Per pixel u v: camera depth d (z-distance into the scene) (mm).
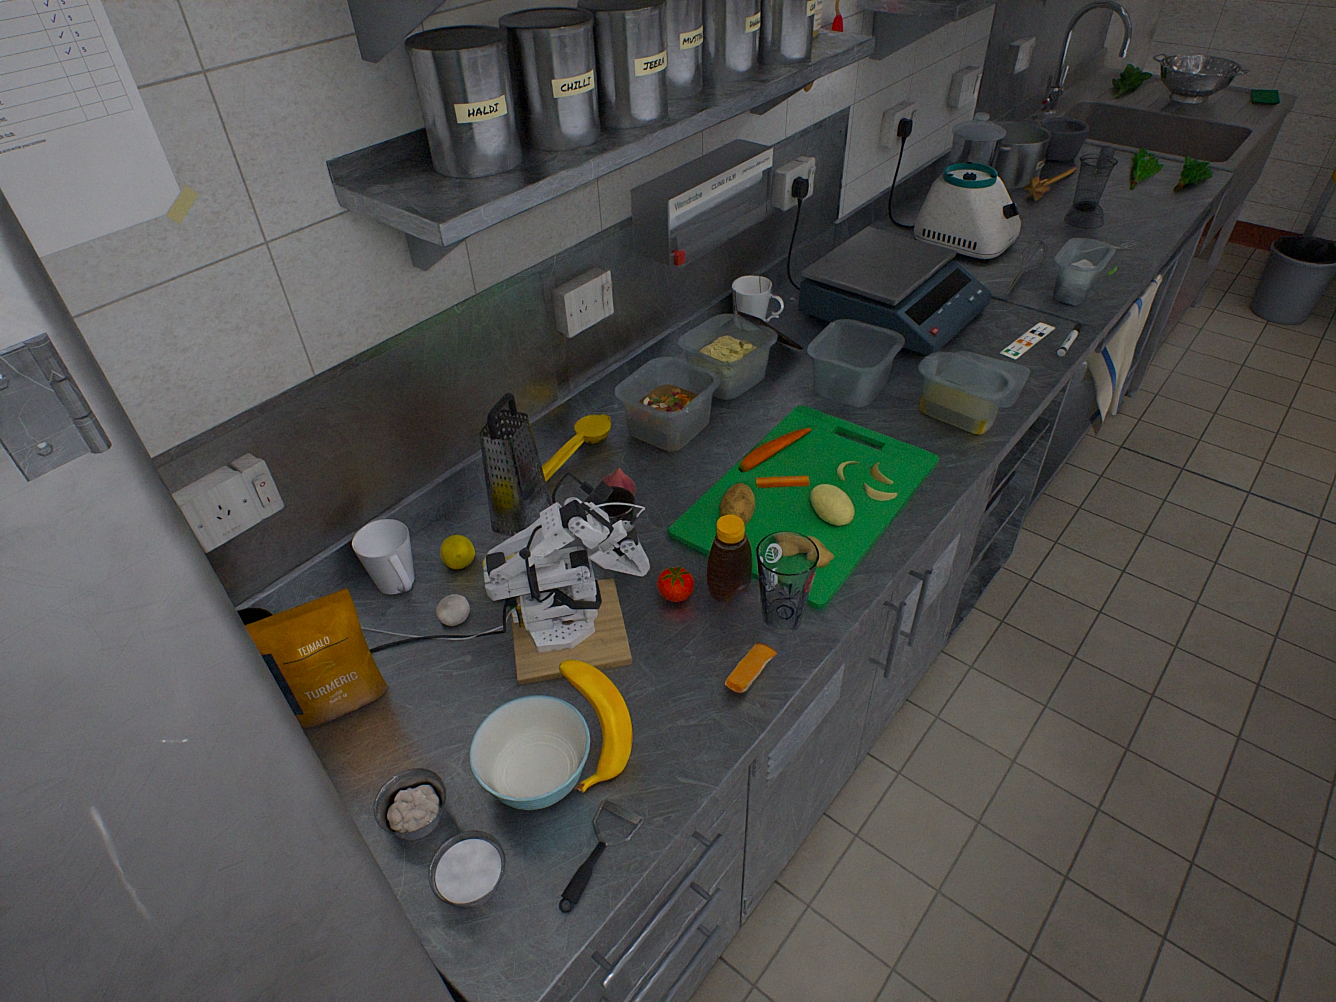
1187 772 1999
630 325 1718
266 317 1109
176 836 427
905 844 1889
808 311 1954
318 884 530
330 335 1193
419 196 1063
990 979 1677
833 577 1335
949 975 1685
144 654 372
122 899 417
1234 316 3558
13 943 379
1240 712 2117
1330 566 2477
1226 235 3399
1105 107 3075
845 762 1770
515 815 1064
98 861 397
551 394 1615
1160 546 2560
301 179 1071
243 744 436
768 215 1953
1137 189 2478
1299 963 1682
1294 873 1815
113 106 883
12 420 294
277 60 991
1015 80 2789
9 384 289
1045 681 2205
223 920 478
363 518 1376
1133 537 2592
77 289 927
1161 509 2683
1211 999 1639
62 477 316
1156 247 2193
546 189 1104
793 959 1716
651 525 1458
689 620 1295
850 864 1859
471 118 1055
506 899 985
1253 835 1880
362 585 1372
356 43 1055
